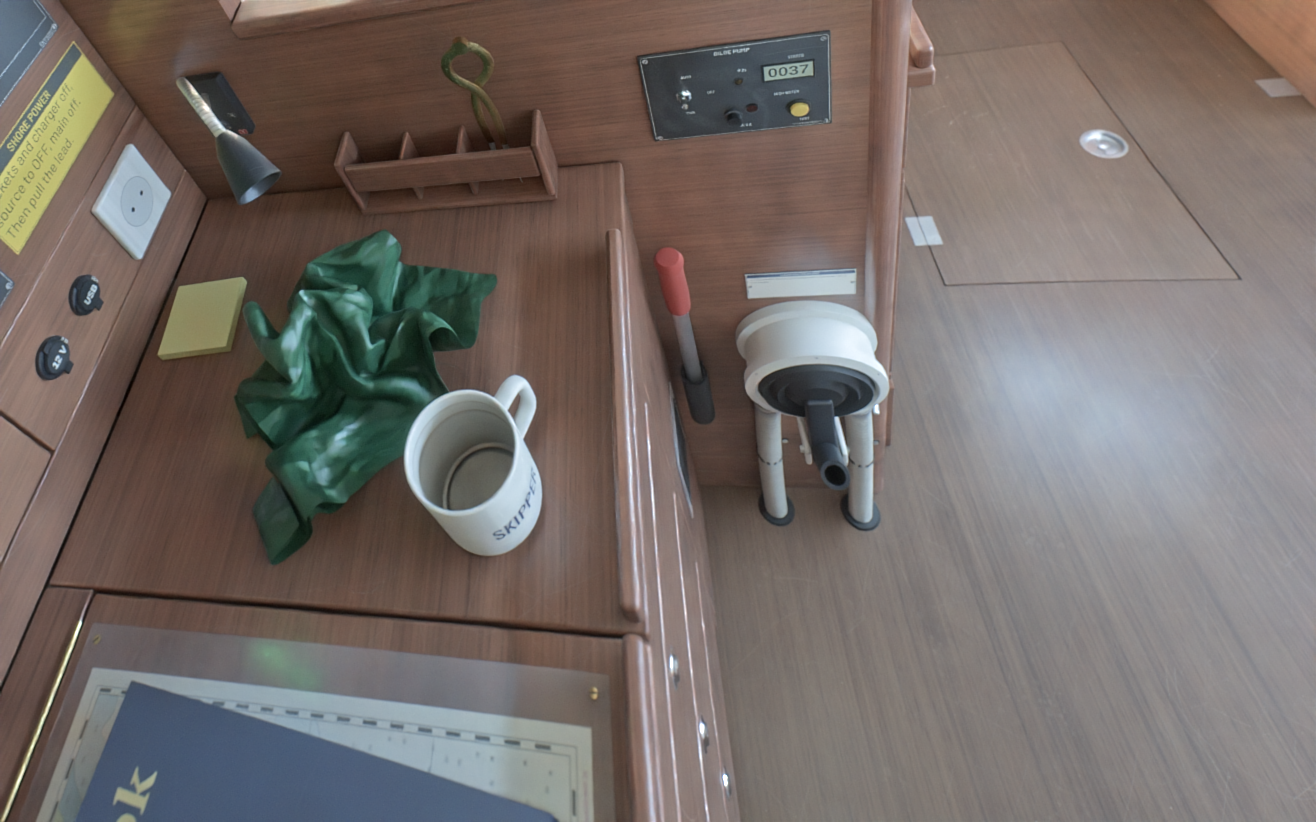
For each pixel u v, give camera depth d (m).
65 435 0.690
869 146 0.741
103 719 0.565
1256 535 1.054
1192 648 0.998
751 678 1.083
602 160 0.806
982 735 0.990
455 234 0.792
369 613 0.567
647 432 0.706
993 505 1.144
